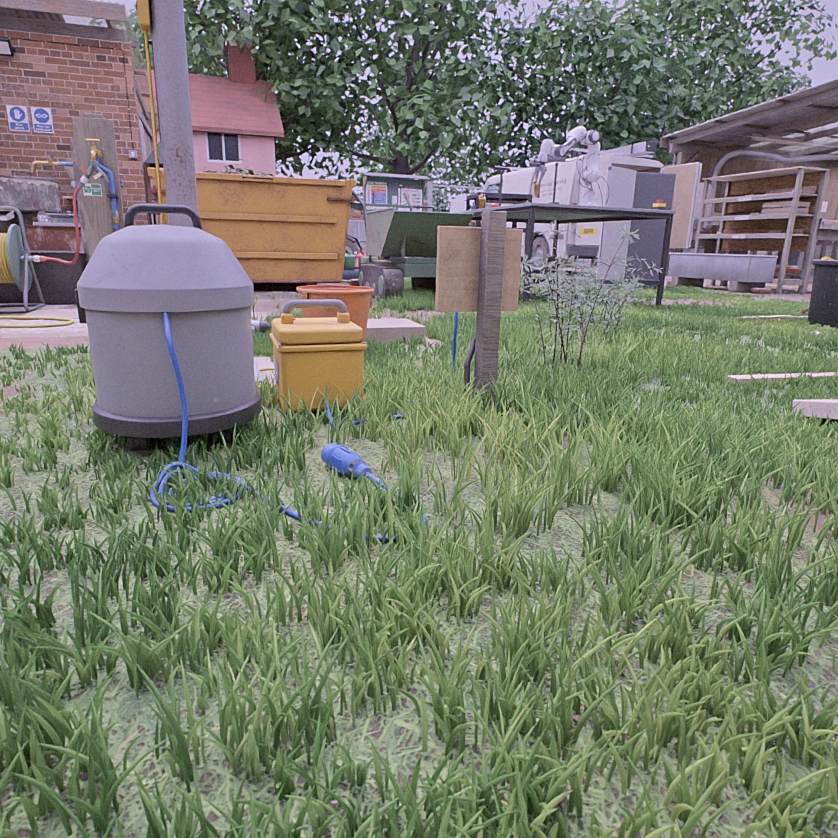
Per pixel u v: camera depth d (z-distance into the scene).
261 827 0.405
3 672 0.530
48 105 6.525
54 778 0.454
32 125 6.529
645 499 0.953
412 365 1.990
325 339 1.462
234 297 1.181
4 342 2.466
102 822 0.423
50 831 0.430
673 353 2.304
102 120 3.418
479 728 0.537
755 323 3.729
